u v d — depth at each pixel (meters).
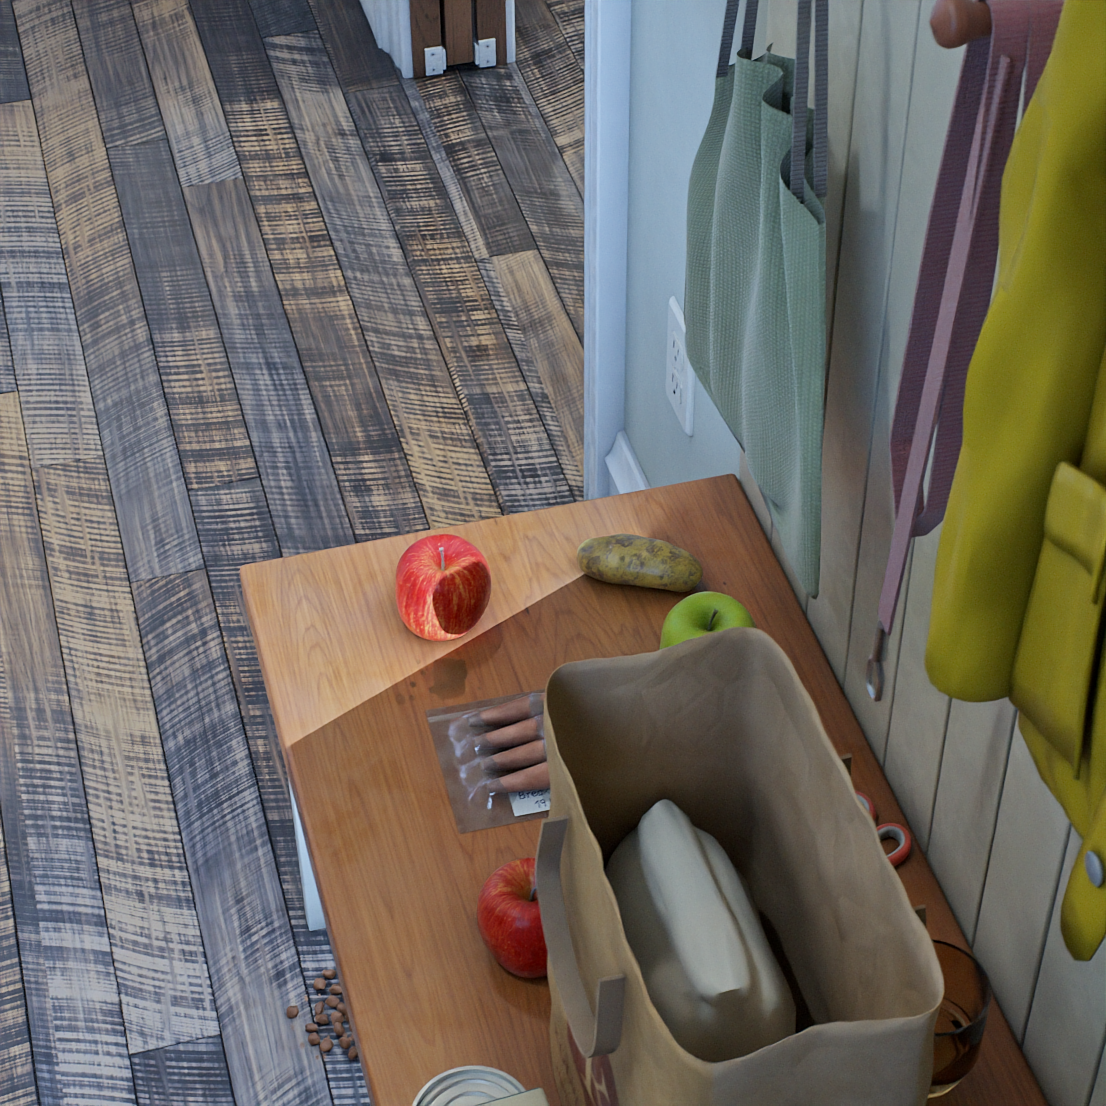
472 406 2.775
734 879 1.409
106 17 3.423
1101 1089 1.446
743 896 1.402
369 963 1.623
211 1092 2.089
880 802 1.724
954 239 1.210
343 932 1.642
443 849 1.696
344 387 2.802
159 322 2.897
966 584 1.189
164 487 2.676
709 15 1.874
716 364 1.707
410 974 1.616
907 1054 1.173
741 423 1.710
